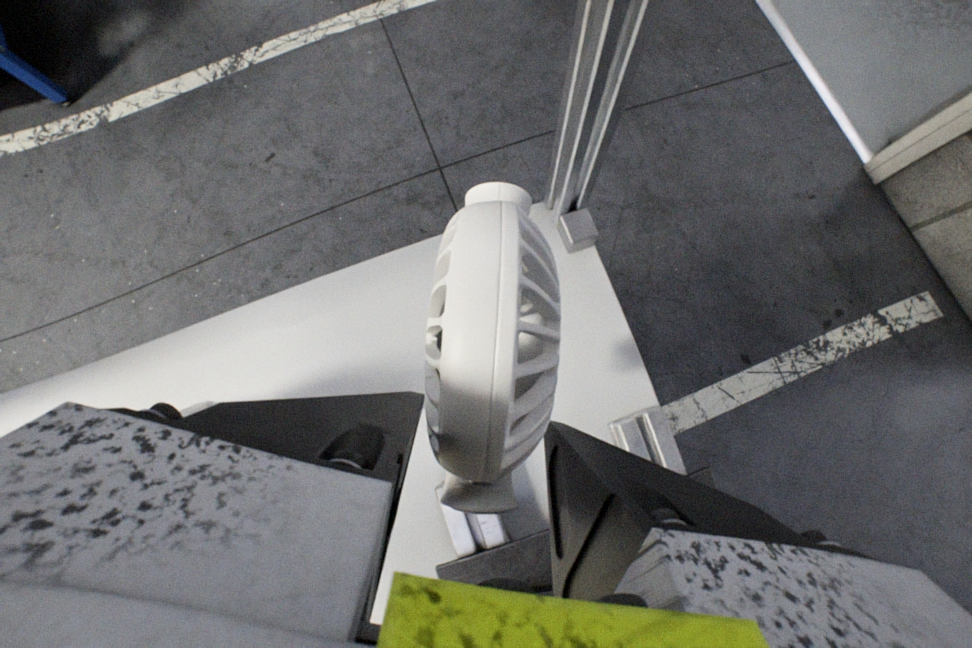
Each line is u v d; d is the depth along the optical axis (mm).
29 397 415
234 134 1298
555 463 106
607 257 1158
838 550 61
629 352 399
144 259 1222
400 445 71
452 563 325
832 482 1008
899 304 1094
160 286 1200
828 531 985
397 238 1194
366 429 76
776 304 1111
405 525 375
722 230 1161
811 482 1011
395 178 1233
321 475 50
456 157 1239
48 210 1276
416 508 378
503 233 86
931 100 1222
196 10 1424
